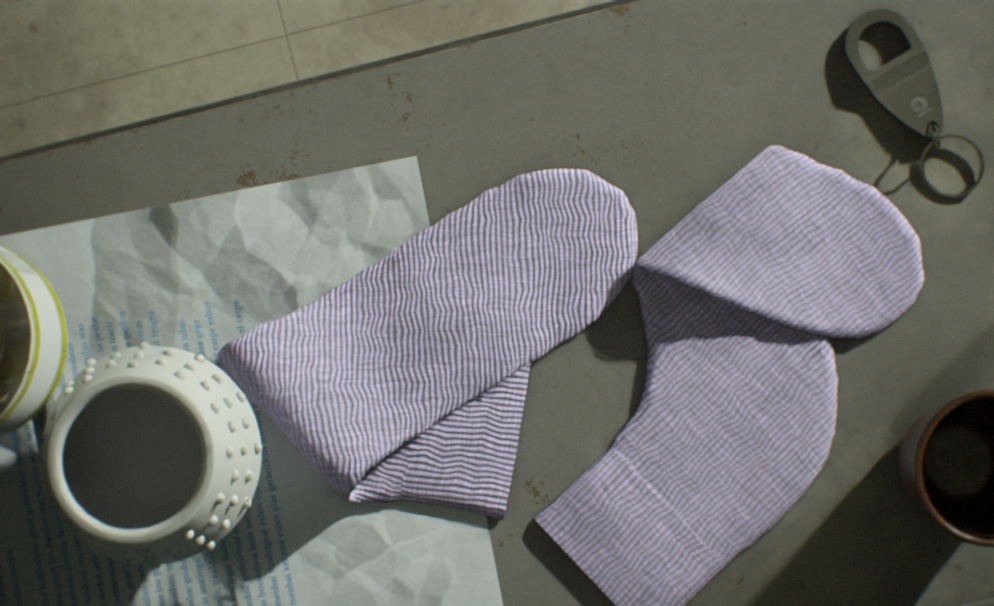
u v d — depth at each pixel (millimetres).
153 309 903
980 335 902
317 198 905
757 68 906
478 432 898
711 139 905
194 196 905
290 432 886
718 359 899
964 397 827
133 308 903
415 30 1651
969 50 907
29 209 905
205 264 904
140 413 879
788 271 898
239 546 899
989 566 899
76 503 827
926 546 899
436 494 897
